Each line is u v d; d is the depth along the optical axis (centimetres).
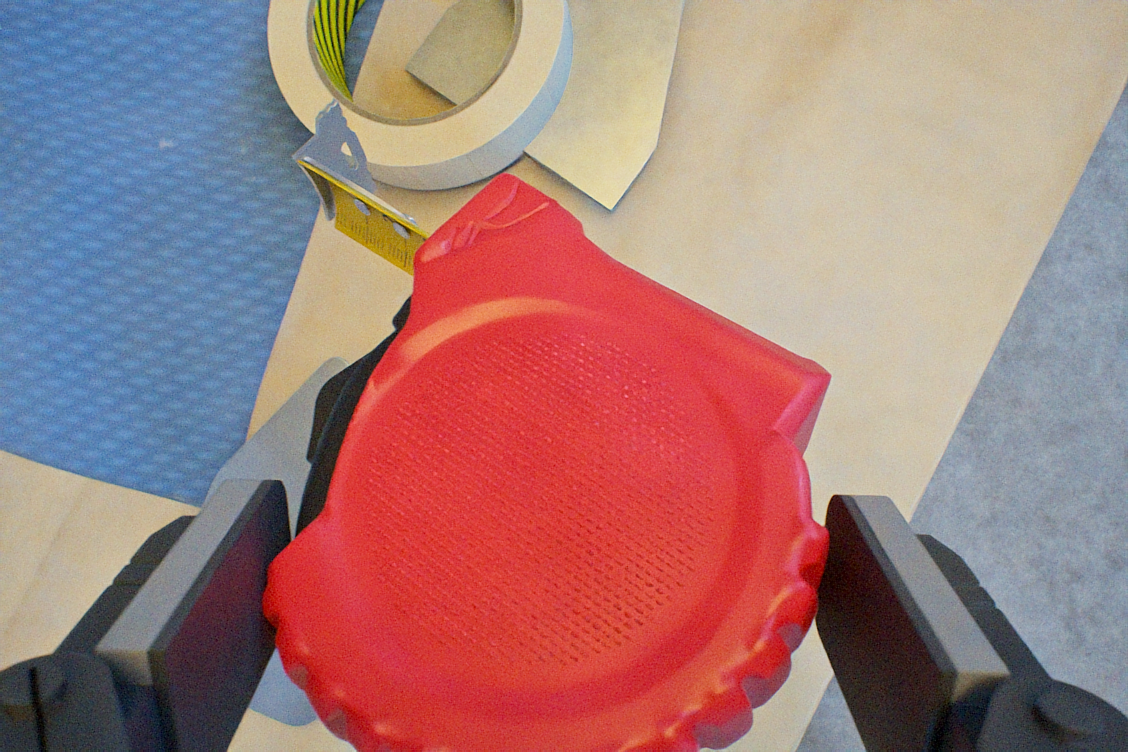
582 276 12.8
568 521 11.0
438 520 11.2
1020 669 8.9
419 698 10.1
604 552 10.8
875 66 34.3
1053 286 111.7
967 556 109.5
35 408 35.0
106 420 34.8
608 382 11.9
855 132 34.1
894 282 33.6
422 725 9.9
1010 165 33.7
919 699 8.7
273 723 33.5
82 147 34.7
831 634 11.6
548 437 11.5
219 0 36.0
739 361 11.8
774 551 10.4
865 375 33.3
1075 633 107.9
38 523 34.7
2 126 35.4
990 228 33.5
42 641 34.3
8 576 34.6
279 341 34.7
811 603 10.3
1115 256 111.6
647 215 34.3
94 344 35.1
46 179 34.9
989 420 110.7
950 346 33.2
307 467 32.0
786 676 10.8
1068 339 111.0
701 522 10.8
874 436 33.1
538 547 10.8
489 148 31.7
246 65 35.7
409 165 31.4
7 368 35.2
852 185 34.0
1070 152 33.6
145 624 8.6
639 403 11.7
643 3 33.9
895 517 10.9
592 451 11.4
